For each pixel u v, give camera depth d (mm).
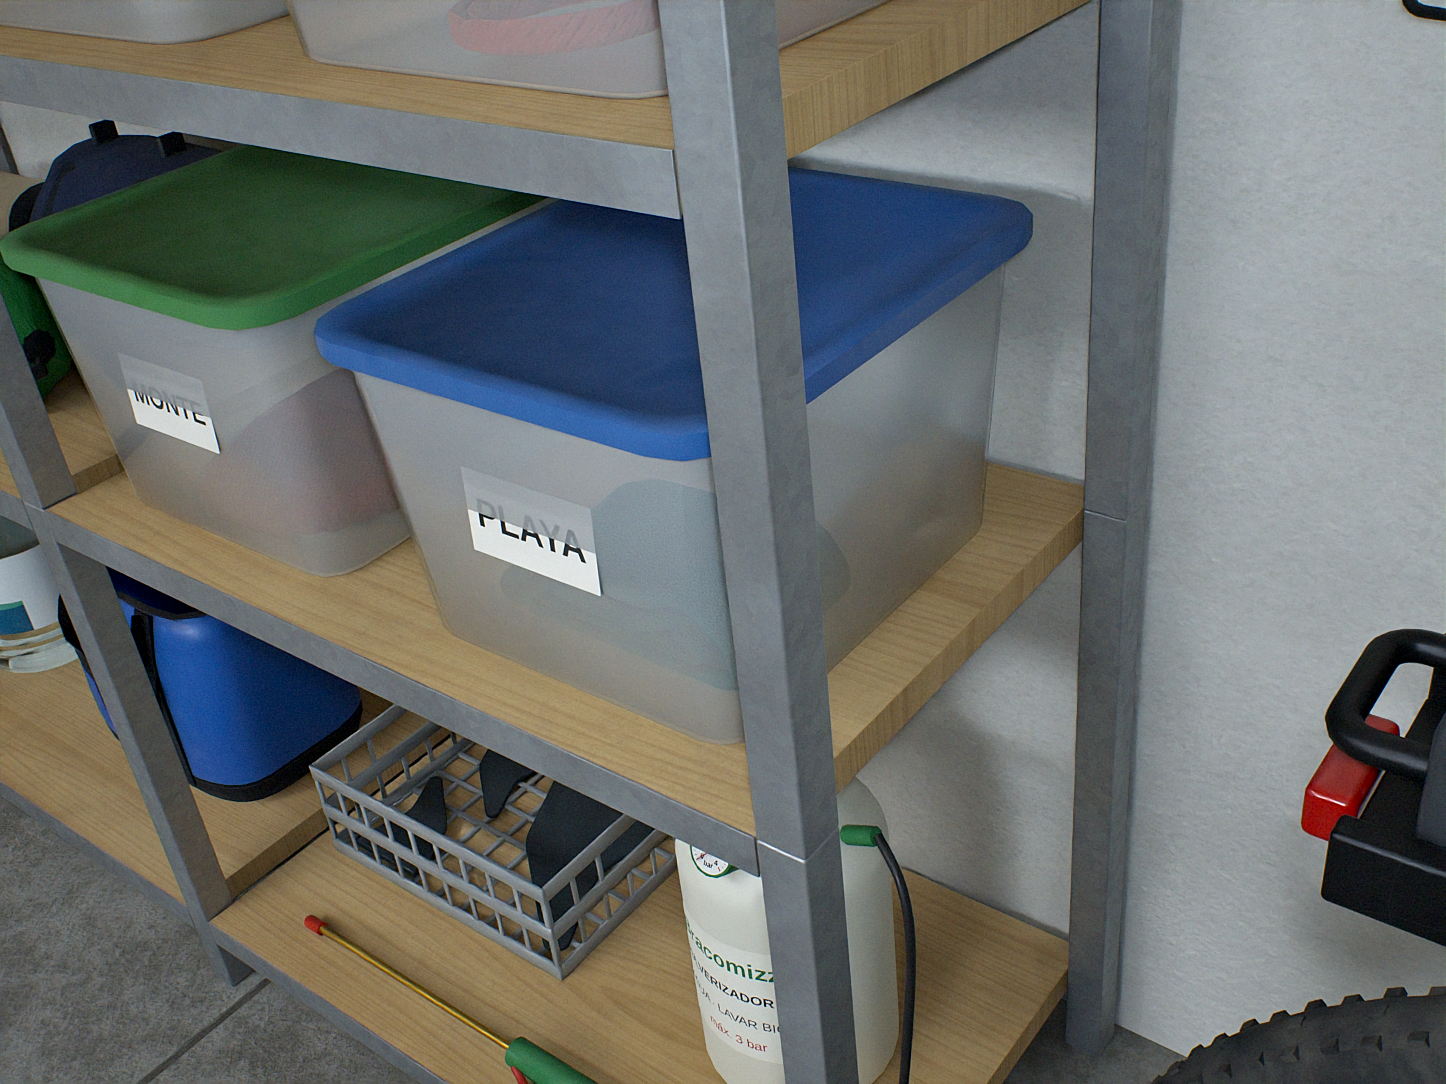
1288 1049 679
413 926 1504
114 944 1665
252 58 870
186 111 849
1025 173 1057
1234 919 1277
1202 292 1017
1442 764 512
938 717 1386
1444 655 583
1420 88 870
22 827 1854
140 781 1456
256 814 1676
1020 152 1052
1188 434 1077
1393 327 947
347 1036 1520
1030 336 1121
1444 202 892
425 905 1527
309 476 1201
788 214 653
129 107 884
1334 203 933
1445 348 933
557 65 782
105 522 1246
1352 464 1009
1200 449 1077
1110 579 1124
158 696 1618
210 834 1655
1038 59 1010
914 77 772
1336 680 1099
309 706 1682
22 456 1248
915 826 1483
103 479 1353
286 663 1641
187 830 1488
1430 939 528
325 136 780
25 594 1896
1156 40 913
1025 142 1046
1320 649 1095
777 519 711
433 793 1657
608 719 952
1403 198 906
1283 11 897
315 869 1590
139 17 1013
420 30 889
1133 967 1384
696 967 1248
